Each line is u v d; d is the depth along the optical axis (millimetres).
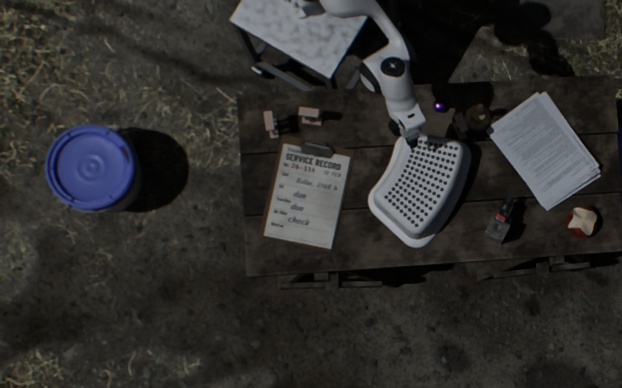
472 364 4628
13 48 4557
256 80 4640
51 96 4556
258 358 4548
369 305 4608
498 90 3905
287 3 3987
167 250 4549
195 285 4548
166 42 4618
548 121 3898
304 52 3988
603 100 3938
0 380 4446
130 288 4519
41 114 4546
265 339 4557
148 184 4563
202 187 4583
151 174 4568
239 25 3974
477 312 4648
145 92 4593
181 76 4612
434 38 4726
